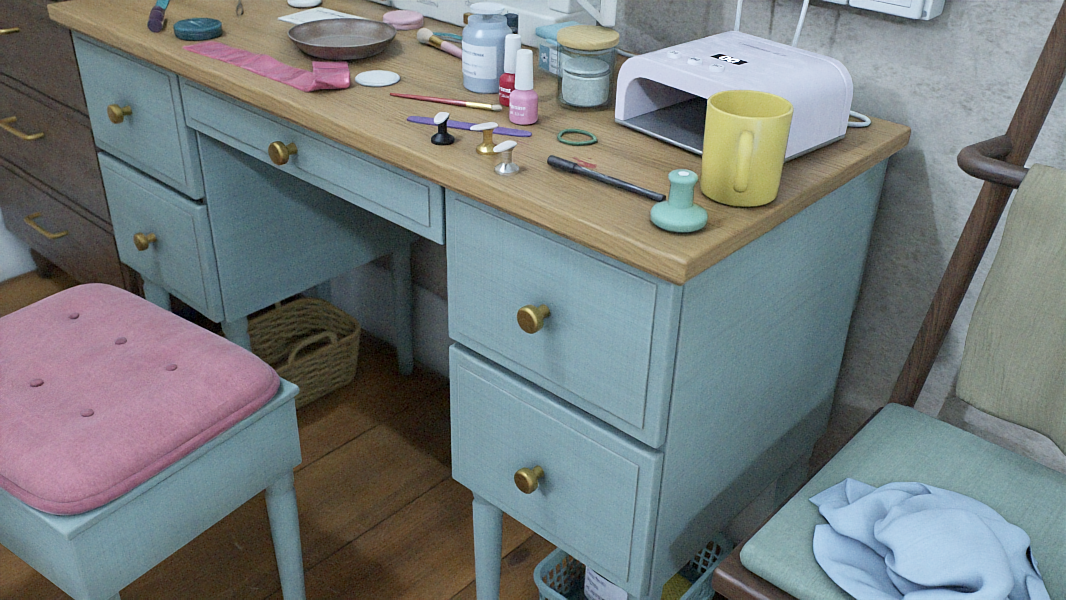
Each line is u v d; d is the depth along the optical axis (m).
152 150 1.529
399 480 1.757
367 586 1.544
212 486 1.205
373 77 1.272
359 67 1.319
